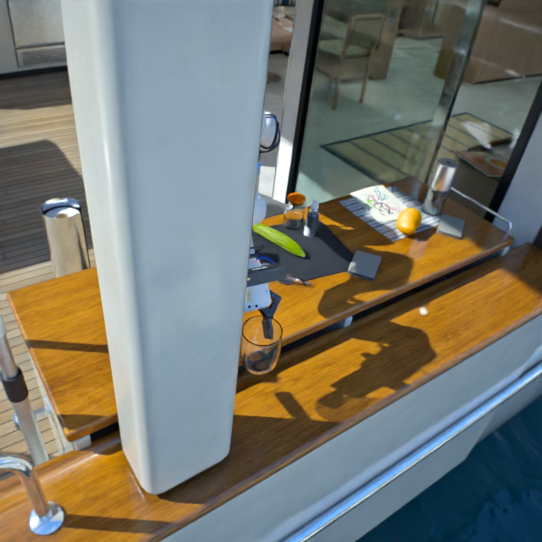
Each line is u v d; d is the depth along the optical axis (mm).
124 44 412
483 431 2206
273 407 1082
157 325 628
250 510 1106
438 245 1531
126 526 862
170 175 509
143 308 601
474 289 1477
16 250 2652
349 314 1271
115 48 413
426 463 1858
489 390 1756
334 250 1452
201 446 872
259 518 1169
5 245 2674
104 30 406
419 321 1344
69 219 2201
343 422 1073
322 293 1300
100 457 956
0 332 778
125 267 563
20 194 3067
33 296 1185
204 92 477
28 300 1174
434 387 1358
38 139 3648
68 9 446
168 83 451
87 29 419
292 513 1289
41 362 1039
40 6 4272
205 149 515
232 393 834
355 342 1258
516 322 1384
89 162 535
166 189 516
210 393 790
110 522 864
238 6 446
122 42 411
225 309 688
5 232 2761
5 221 2839
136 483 924
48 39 4468
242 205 591
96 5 395
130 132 461
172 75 449
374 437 1313
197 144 506
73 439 934
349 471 1360
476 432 2066
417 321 1343
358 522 1786
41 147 3558
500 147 2181
